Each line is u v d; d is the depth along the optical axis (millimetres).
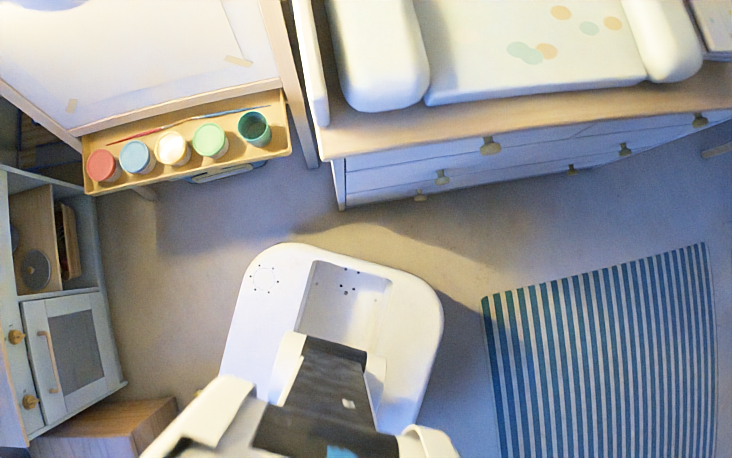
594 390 1336
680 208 1393
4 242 855
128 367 1328
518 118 458
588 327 1352
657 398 1335
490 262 1369
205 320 1344
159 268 1354
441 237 1373
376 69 383
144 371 1328
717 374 1343
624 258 1376
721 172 1407
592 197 1390
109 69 707
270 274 982
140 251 1357
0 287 815
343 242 1368
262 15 672
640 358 1346
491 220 1379
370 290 1142
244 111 952
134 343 1335
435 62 425
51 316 980
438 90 423
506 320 1351
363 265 990
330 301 1139
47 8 138
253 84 866
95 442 923
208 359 1335
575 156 1011
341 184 847
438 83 424
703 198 1398
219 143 888
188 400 1324
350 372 608
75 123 842
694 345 1351
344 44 394
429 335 977
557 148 845
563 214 1384
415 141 455
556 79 427
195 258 1358
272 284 981
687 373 1343
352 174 770
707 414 1330
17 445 749
